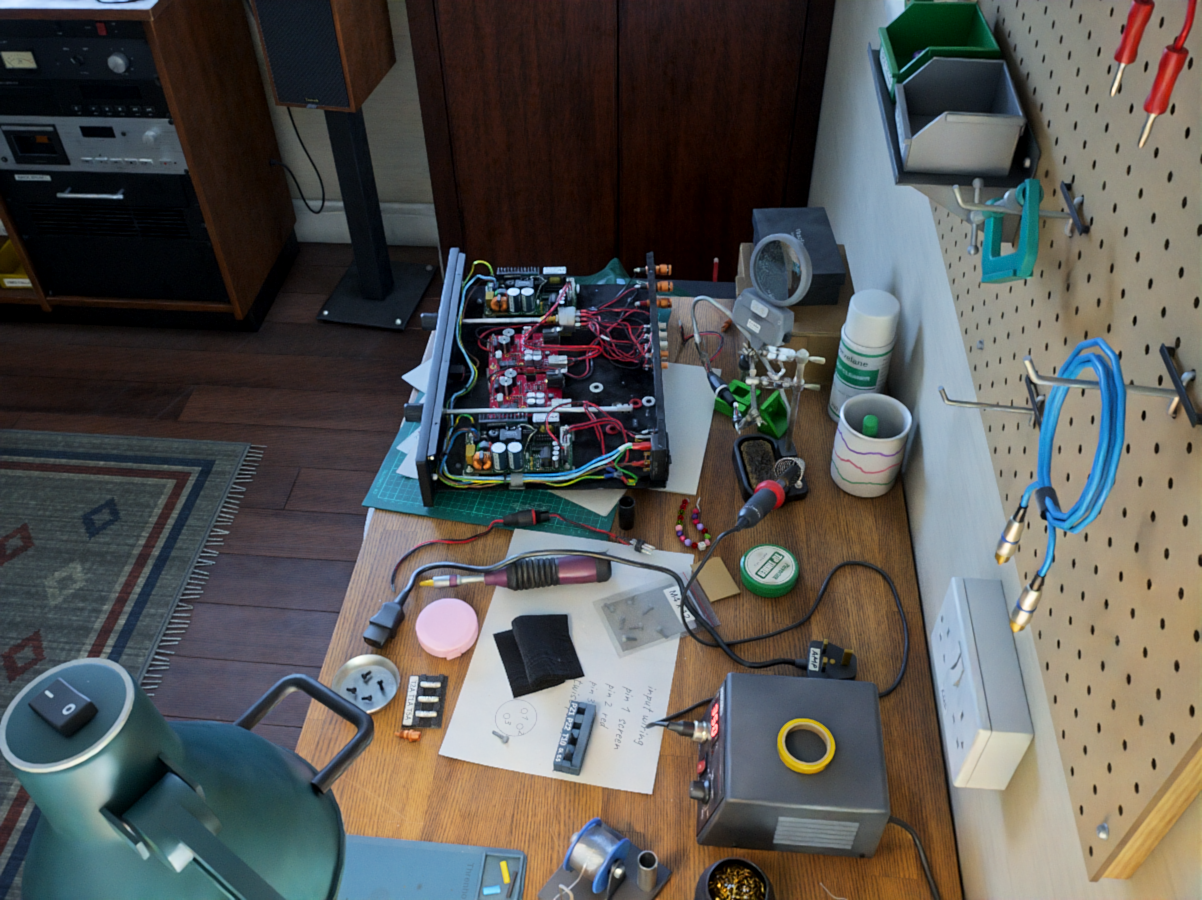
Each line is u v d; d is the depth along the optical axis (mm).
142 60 2160
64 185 2395
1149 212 574
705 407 1373
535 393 1350
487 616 1146
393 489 1280
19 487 2320
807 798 885
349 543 2194
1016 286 805
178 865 403
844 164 1941
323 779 506
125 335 2707
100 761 397
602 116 2428
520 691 1077
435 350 1339
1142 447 568
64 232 2691
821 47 2264
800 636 1120
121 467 2358
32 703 407
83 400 2530
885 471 1224
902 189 1385
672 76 2343
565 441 1258
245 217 2587
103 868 421
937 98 849
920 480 1193
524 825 976
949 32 921
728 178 2508
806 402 1380
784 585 1145
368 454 2380
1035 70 784
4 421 2482
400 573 1191
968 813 930
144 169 2346
